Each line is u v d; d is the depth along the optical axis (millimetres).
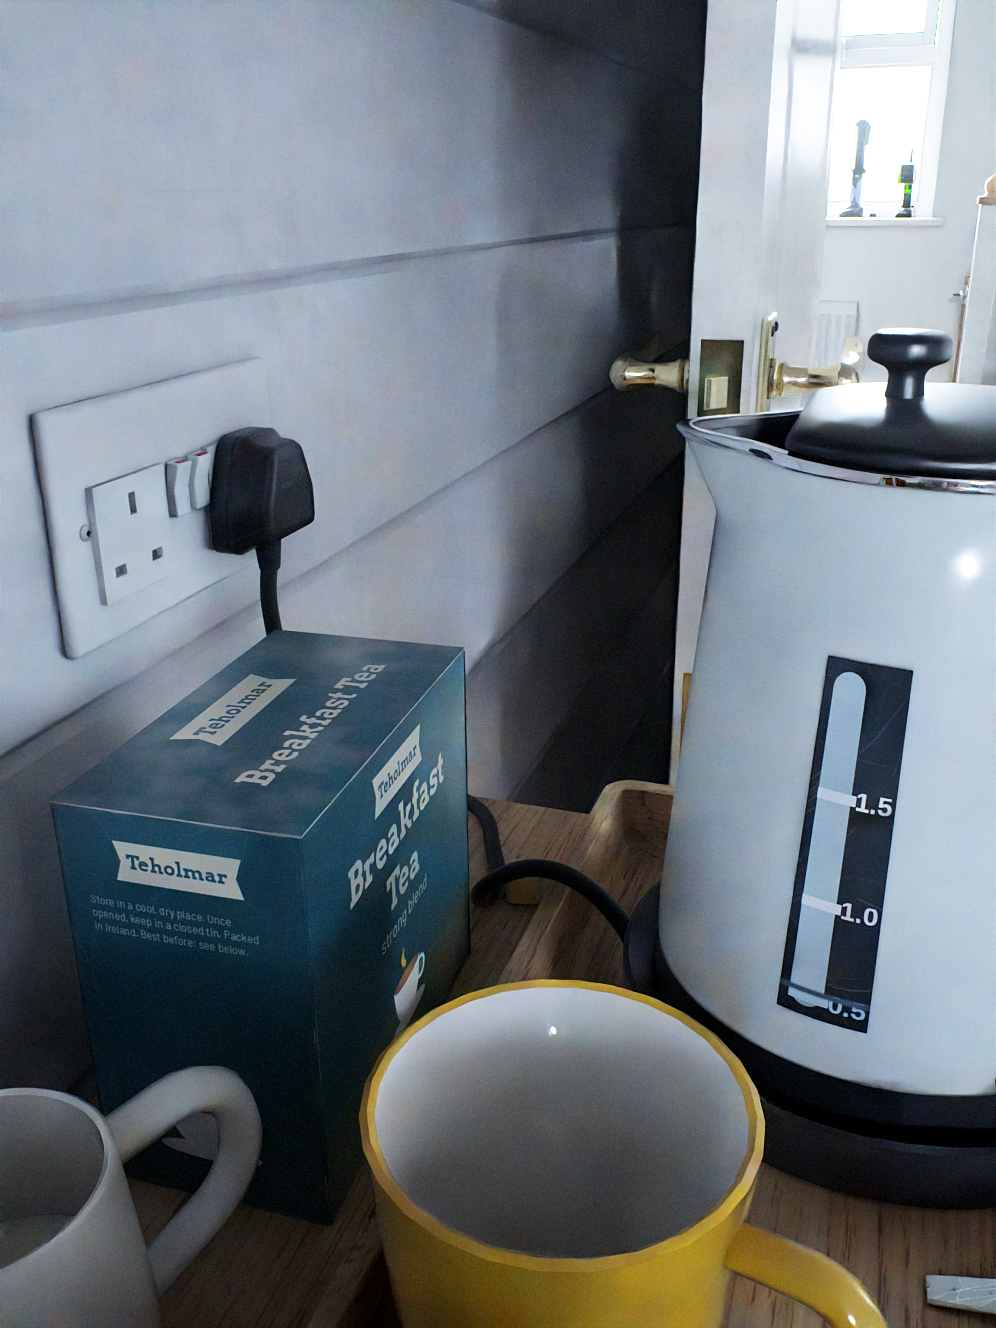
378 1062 279
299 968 322
